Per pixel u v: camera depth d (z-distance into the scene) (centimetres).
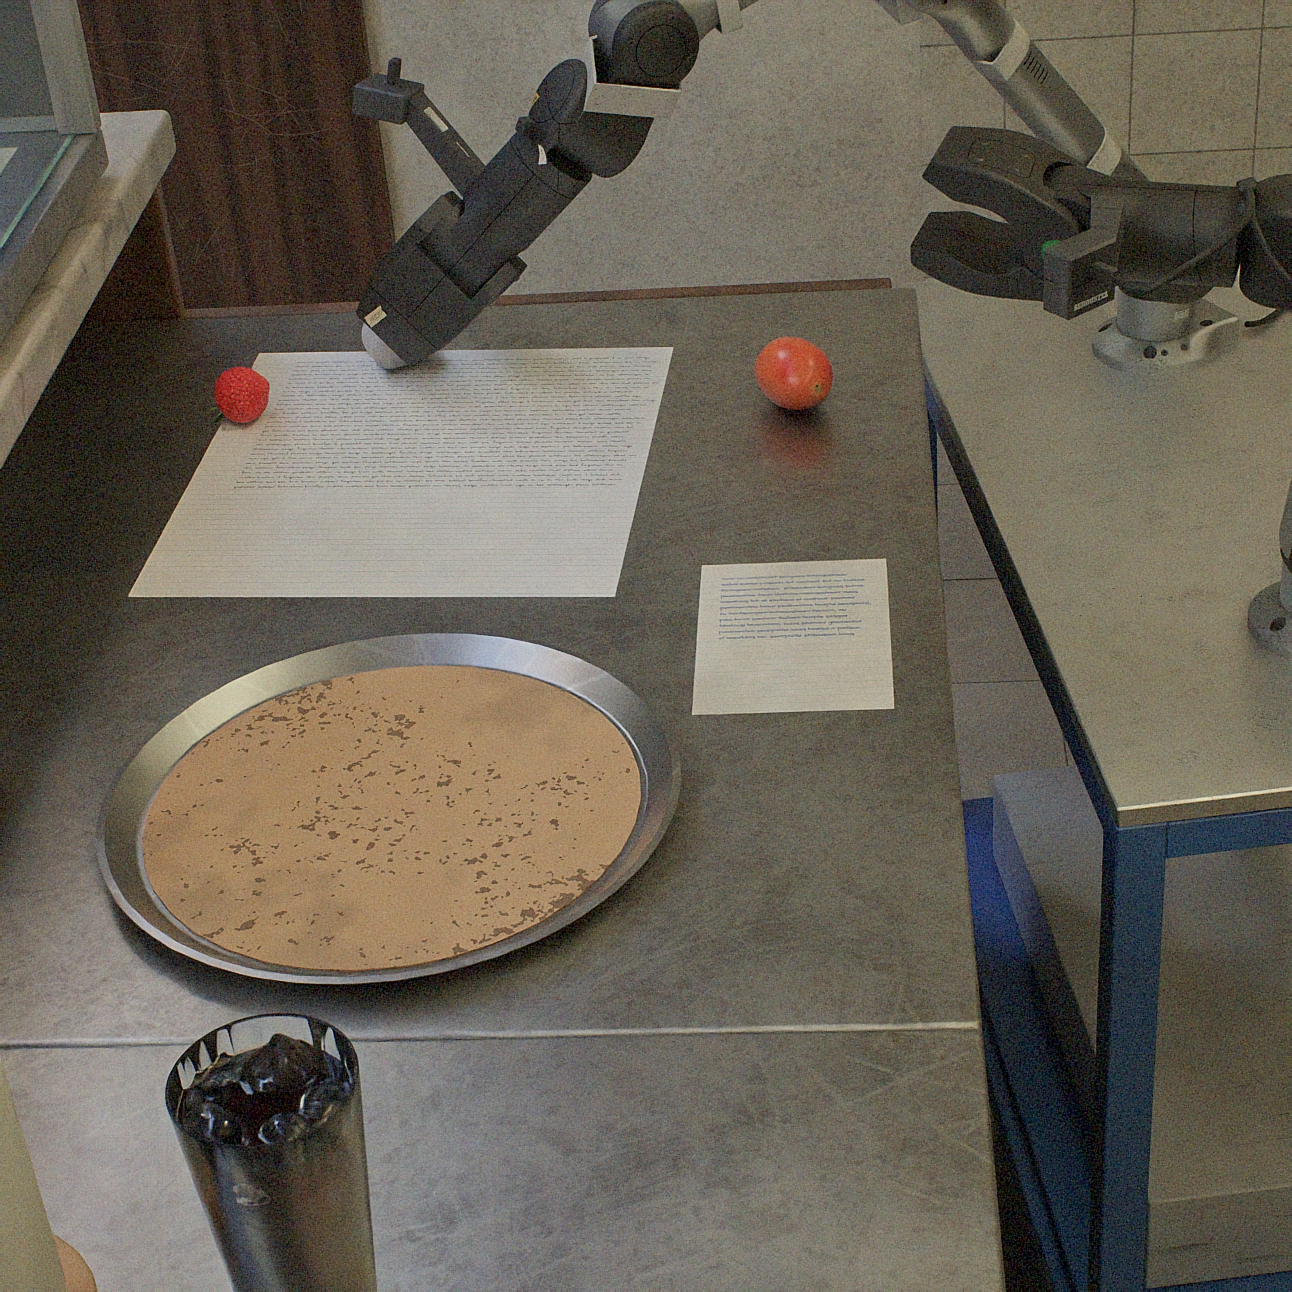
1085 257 149.7
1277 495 189.3
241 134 300.5
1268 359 207.9
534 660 158.9
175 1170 124.1
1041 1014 228.4
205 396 196.1
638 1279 115.8
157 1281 117.9
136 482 185.0
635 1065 128.0
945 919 135.9
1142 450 196.6
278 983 135.6
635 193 305.1
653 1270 116.2
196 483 184.1
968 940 134.3
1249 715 165.6
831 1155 121.6
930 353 213.5
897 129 298.8
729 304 203.1
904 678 155.8
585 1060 128.6
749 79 296.3
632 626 163.2
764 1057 127.8
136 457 188.3
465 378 195.3
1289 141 296.7
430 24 294.5
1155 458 195.4
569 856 142.4
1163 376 206.8
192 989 135.7
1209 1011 212.4
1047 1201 209.7
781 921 136.8
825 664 157.7
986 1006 230.0
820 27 292.3
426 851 143.8
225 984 135.8
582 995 132.9
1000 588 330.9
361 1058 130.0
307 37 293.3
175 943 136.5
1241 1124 200.9
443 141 187.8
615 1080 127.2
